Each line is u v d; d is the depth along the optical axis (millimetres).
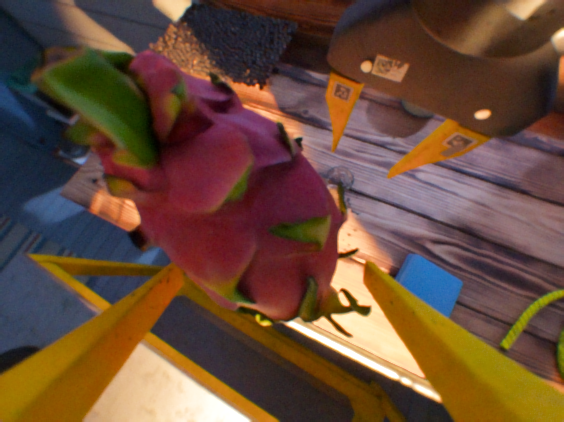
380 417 781
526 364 245
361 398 803
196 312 843
